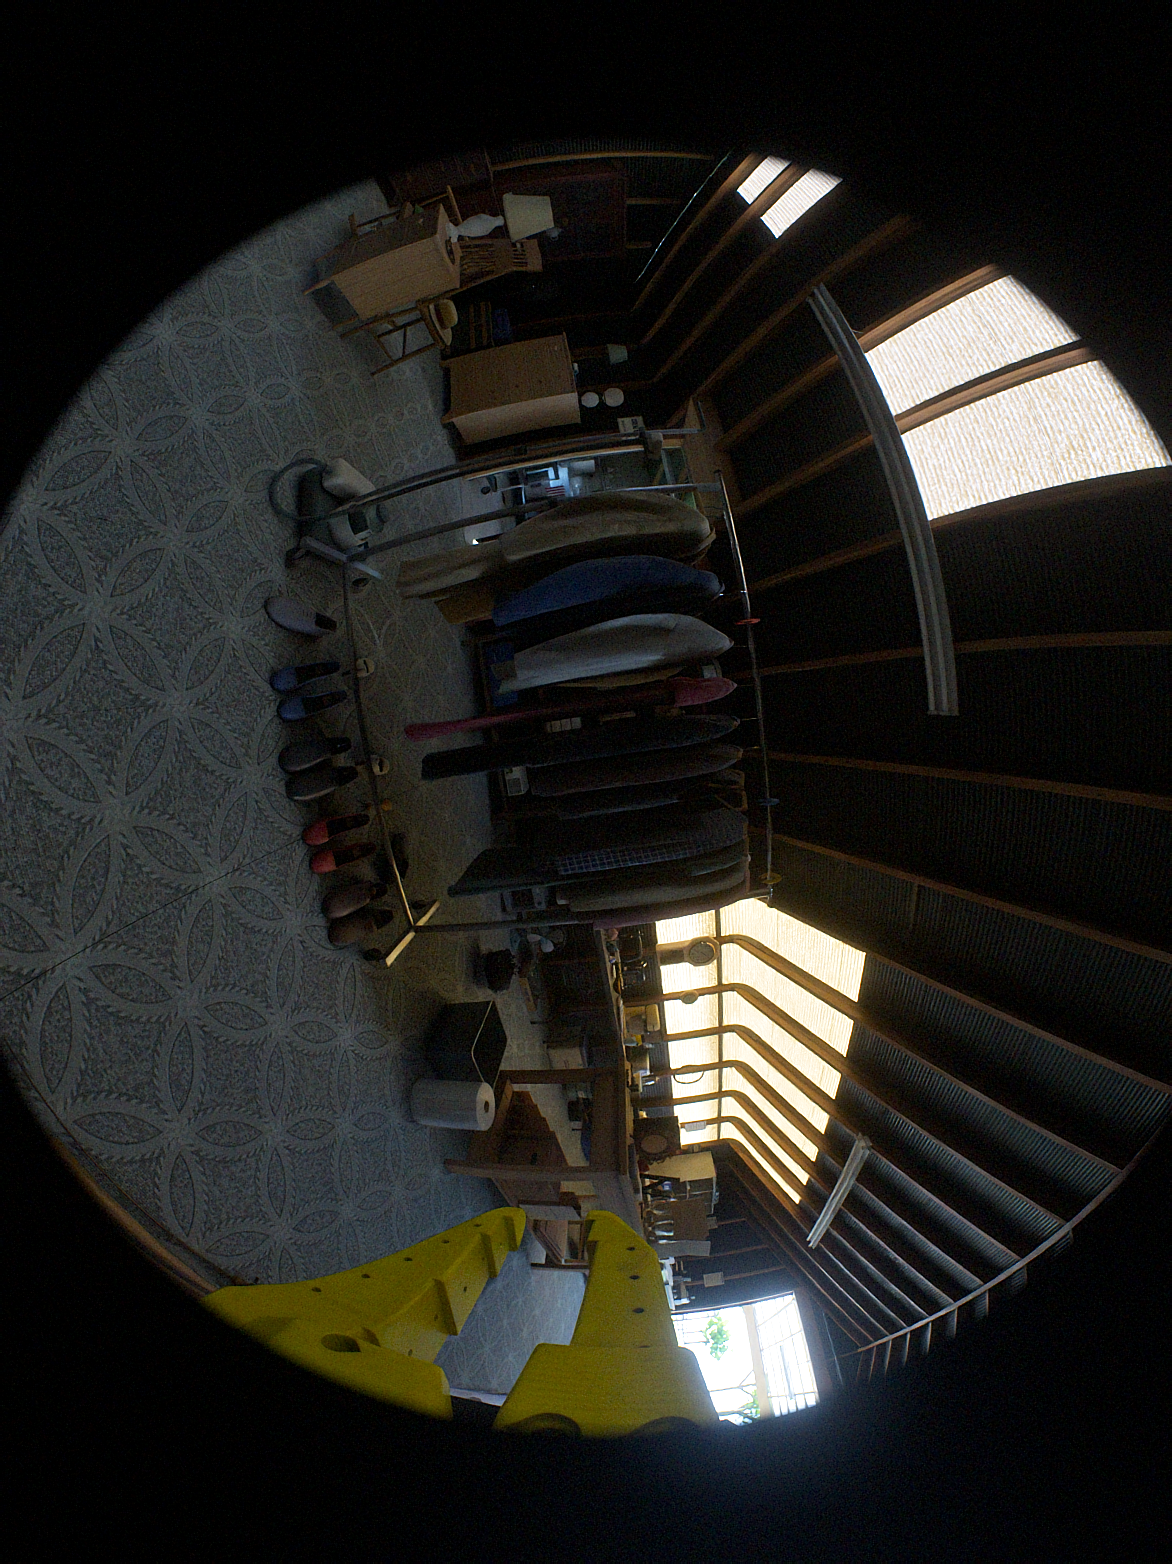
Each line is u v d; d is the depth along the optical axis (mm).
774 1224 3581
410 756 2013
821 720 2536
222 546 791
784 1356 2044
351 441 1380
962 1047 1642
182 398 455
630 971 3695
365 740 1412
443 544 2651
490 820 3169
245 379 649
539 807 3664
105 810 483
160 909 591
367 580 1511
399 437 1861
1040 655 1139
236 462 756
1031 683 1216
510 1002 2862
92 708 452
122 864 511
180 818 694
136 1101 352
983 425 934
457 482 2974
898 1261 1610
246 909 865
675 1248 1588
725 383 2229
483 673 2965
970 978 1649
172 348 322
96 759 465
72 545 320
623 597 1090
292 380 871
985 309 521
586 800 1248
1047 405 603
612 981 3252
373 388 1469
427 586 1093
